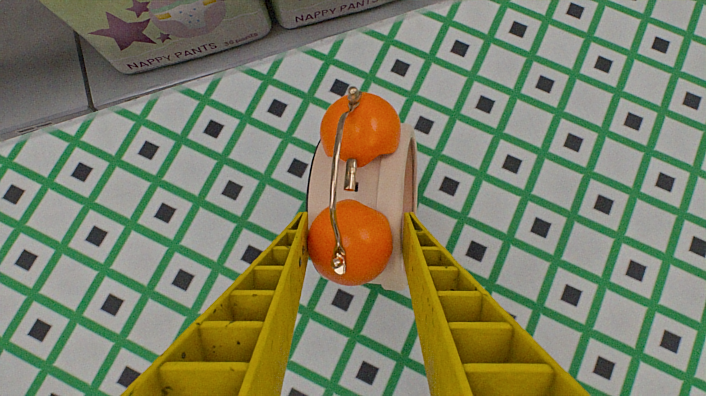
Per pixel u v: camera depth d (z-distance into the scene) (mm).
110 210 261
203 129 273
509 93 278
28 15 709
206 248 257
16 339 245
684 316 249
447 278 127
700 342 246
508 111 276
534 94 278
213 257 255
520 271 254
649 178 266
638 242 258
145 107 276
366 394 239
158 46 616
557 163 268
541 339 246
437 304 108
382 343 245
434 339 106
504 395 87
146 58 638
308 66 282
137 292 251
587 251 257
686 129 273
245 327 99
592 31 288
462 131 273
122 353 244
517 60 283
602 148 270
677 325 248
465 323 100
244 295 113
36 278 253
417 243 144
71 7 506
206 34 625
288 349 125
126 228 259
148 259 255
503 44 286
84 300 250
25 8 712
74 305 249
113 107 276
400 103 277
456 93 278
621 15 291
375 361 243
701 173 267
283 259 142
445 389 93
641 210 262
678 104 277
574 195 264
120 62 632
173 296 251
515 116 275
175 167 267
